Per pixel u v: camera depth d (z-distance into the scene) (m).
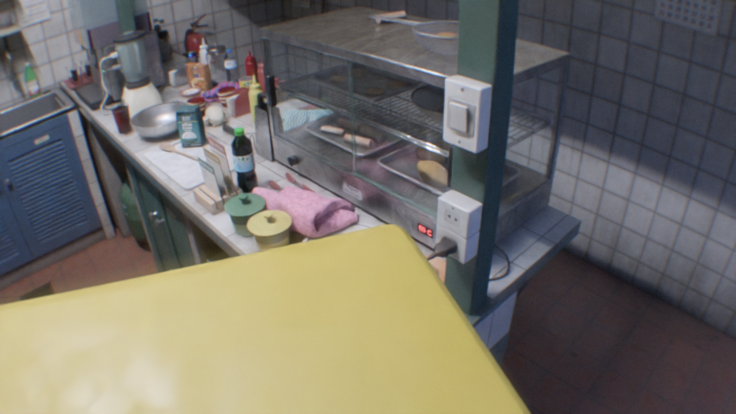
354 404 0.444
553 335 2.183
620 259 2.428
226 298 0.563
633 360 2.004
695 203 1.984
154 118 2.039
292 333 0.518
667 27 1.777
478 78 0.815
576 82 2.244
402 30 1.351
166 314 0.541
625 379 1.923
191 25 3.217
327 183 1.513
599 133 2.259
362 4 3.099
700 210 1.974
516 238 1.314
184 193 1.568
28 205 2.477
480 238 0.968
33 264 2.621
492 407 0.433
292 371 0.477
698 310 2.138
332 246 0.637
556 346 2.126
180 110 1.748
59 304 0.550
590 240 2.537
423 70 1.051
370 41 1.257
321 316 0.538
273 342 0.508
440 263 1.222
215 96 2.223
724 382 1.807
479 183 0.910
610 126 2.198
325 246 0.638
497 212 0.974
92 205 2.764
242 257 0.631
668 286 2.244
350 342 0.507
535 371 2.020
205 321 0.533
